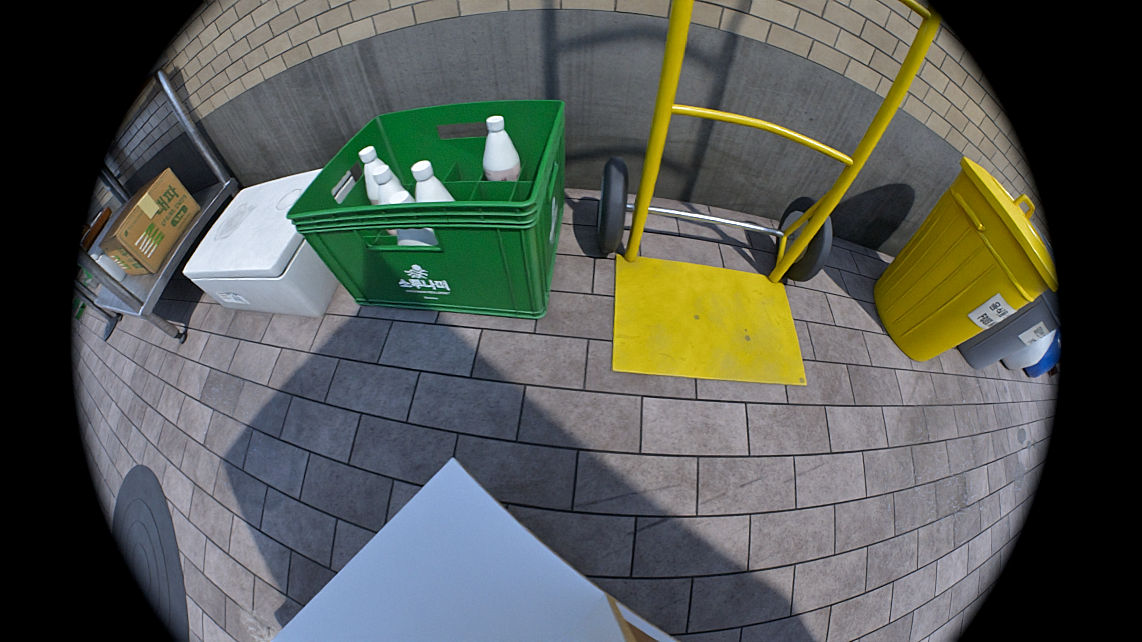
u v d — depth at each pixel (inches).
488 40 18.06
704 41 16.31
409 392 21.05
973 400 19.12
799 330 23.55
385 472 18.34
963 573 10.43
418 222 15.53
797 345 22.60
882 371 21.54
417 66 19.66
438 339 23.05
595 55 18.91
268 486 16.88
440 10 15.54
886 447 18.21
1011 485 12.71
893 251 28.44
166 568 10.48
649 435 19.82
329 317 24.04
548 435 19.86
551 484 18.41
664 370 21.73
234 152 23.92
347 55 17.52
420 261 18.76
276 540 15.01
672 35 10.58
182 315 24.65
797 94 17.73
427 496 12.17
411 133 23.14
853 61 13.22
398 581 10.25
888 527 15.02
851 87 15.10
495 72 20.63
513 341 22.99
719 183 27.90
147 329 23.67
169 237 19.32
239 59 14.03
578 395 21.13
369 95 21.57
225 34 10.86
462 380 21.55
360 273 20.32
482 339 23.06
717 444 19.40
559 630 9.62
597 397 21.06
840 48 12.84
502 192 25.25
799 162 23.32
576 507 17.75
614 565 16.03
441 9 15.48
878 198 23.21
